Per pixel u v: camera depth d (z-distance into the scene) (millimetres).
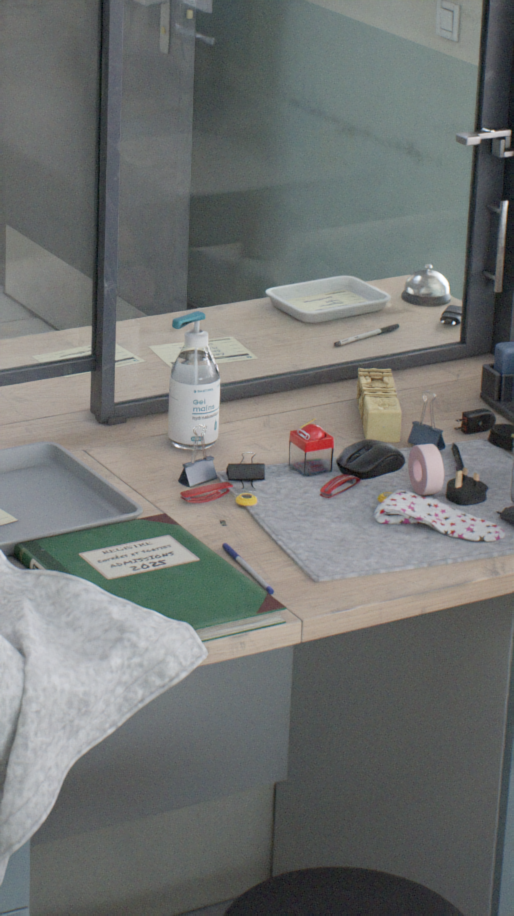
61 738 2904
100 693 2910
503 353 3701
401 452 3548
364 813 3674
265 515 3332
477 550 3238
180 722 3740
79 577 3098
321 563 3192
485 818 3385
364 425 3627
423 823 3530
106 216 3536
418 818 3540
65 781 3670
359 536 3273
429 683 3470
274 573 3170
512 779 3327
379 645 3577
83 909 3808
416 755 3524
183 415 3528
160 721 3722
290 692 3826
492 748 3349
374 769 3633
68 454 3454
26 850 2973
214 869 3911
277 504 3367
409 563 3196
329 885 3126
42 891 3760
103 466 3495
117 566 3131
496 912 3393
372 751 3632
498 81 3799
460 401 3755
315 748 3782
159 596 3052
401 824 3584
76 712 2899
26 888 2989
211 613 3010
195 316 3505
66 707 2890
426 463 3368
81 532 3226
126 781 3724
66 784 3672
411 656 3503
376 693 3601
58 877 3767
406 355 3868
